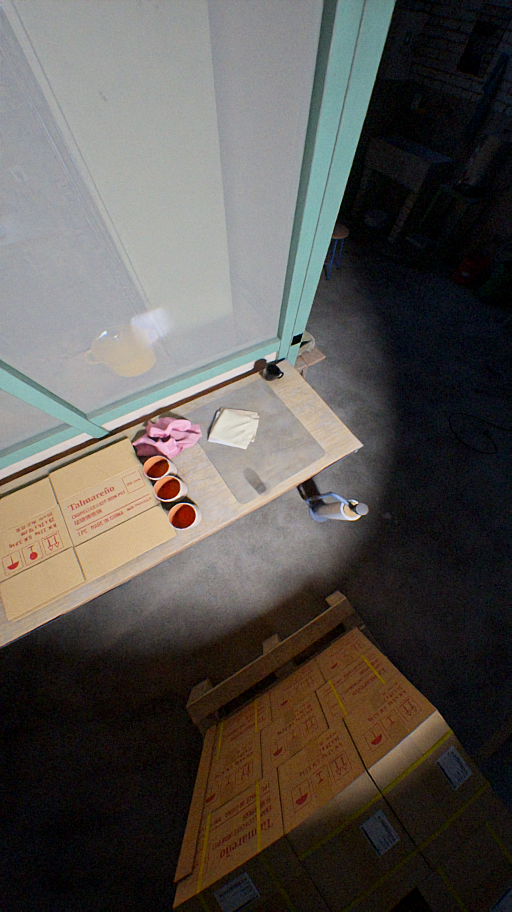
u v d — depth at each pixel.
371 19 0.266
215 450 0.794
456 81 1.841
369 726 0.696
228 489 0.746
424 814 0.541
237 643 1.273
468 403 1.944
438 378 2.035
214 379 0.895
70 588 0.621
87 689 1.165
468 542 1.513
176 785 1.026
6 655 1.203
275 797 0.624
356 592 1.387
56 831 0.929
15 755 1.038
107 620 1.292
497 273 2.247
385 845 0.514
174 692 1.177
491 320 2.367
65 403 0.633
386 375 2.025
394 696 0.747
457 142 2.099
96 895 0.840
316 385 1.959
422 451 1.758
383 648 1.279
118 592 1.349
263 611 1.337
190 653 1.248
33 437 0.688
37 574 0.620
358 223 3.013
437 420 1.868
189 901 0.462
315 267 0.634
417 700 0.694
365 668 0.921
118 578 0.640
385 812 0.544
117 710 1.136
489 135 1.703
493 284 2.309
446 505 1.605
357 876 0.488
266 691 1.086
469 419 1.883
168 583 1.377
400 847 0.512
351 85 0.327
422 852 0.506
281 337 0.848
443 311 2.385
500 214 2.160
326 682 0.959
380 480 1.661
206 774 0.797
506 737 1.114
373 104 2.168
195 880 0.498
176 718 1.134
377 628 1.317
